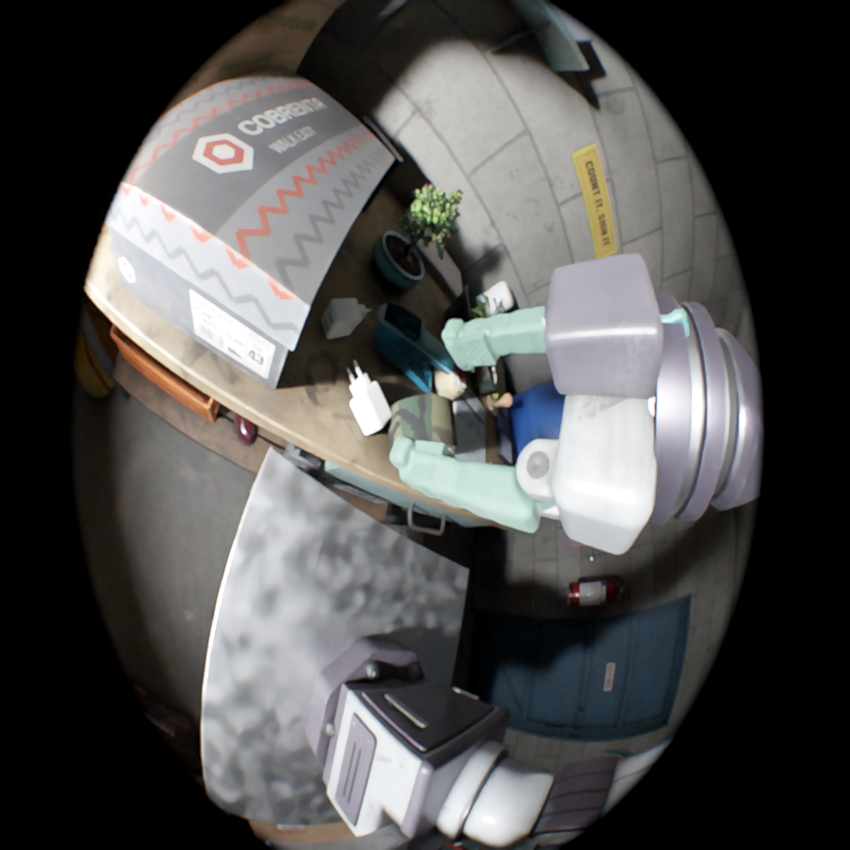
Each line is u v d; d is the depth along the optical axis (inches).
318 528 10.82
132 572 9.03
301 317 4.78
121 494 10.13
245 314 4.56
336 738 5.96
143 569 11.22
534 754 30.37
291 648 7.90
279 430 8.23
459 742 4.84
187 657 12.88
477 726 6.13
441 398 10.52
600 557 44.12
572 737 25.98
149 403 13.55
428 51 7.24
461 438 18.24
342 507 12.21
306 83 5.00
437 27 5.06
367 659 9.24
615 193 11.68
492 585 67.42
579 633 42.60
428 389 15.16
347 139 6.77
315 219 4.95
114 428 9.91
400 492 13.75
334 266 11.52
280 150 4.02
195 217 2.22
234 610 6.42
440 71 8.79
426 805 2.69
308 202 4.80
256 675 6.05
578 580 44.16
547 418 30.09
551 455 2.66
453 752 4.31
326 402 9.89
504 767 3.87
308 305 4.54
